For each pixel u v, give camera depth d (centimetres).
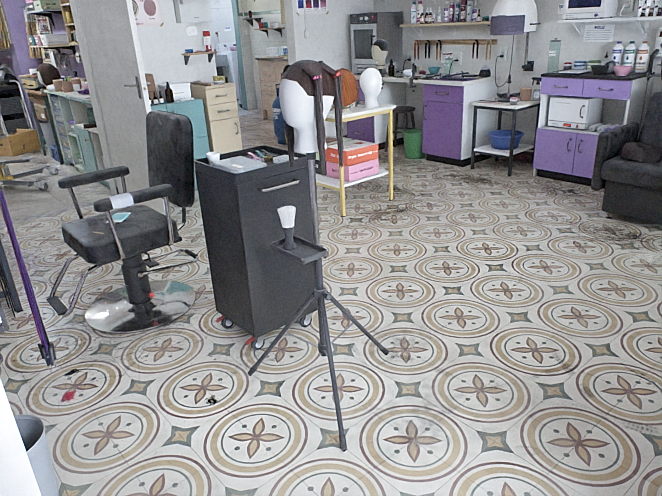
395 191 461.1
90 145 510.8
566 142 446.3
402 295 290.5
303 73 165.7
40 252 375.4
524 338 246.7
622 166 346.7
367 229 383.1
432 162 544.5
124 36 371.7
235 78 1041.9
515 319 262.3
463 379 221.6
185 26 481.3
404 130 565.5
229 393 221.2
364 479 176.4
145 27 459.4
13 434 136.9
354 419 203.0
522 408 203.7
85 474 184.7
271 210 227.6
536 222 378.3
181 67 488.9
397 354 240.3
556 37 467.7
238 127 496.2
